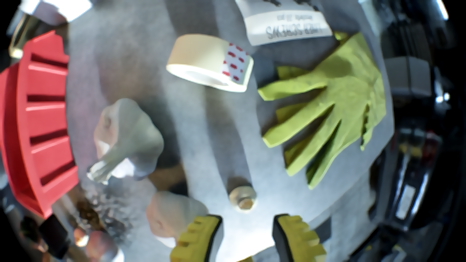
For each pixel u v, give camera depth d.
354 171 0.190
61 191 0.071
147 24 0.109
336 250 1.758
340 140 0.162
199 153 0.136
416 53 1.023
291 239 0.067
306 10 0.118
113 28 0.100
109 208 0.120
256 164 0.149
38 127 0.053
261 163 0.150
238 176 0.146
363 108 0.167
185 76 0.111
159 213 0.098
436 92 0.583
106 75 0.107
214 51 0.075
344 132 0.162
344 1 0.152
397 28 1.190
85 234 0.109
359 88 0.162
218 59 0.076
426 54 0.815
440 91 0.572
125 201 0.124
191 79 0.119
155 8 0.108
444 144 0.360
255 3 0.110
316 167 0.161
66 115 0.098
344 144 0.169
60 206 0.098
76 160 0.106
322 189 0.176
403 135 0.834
